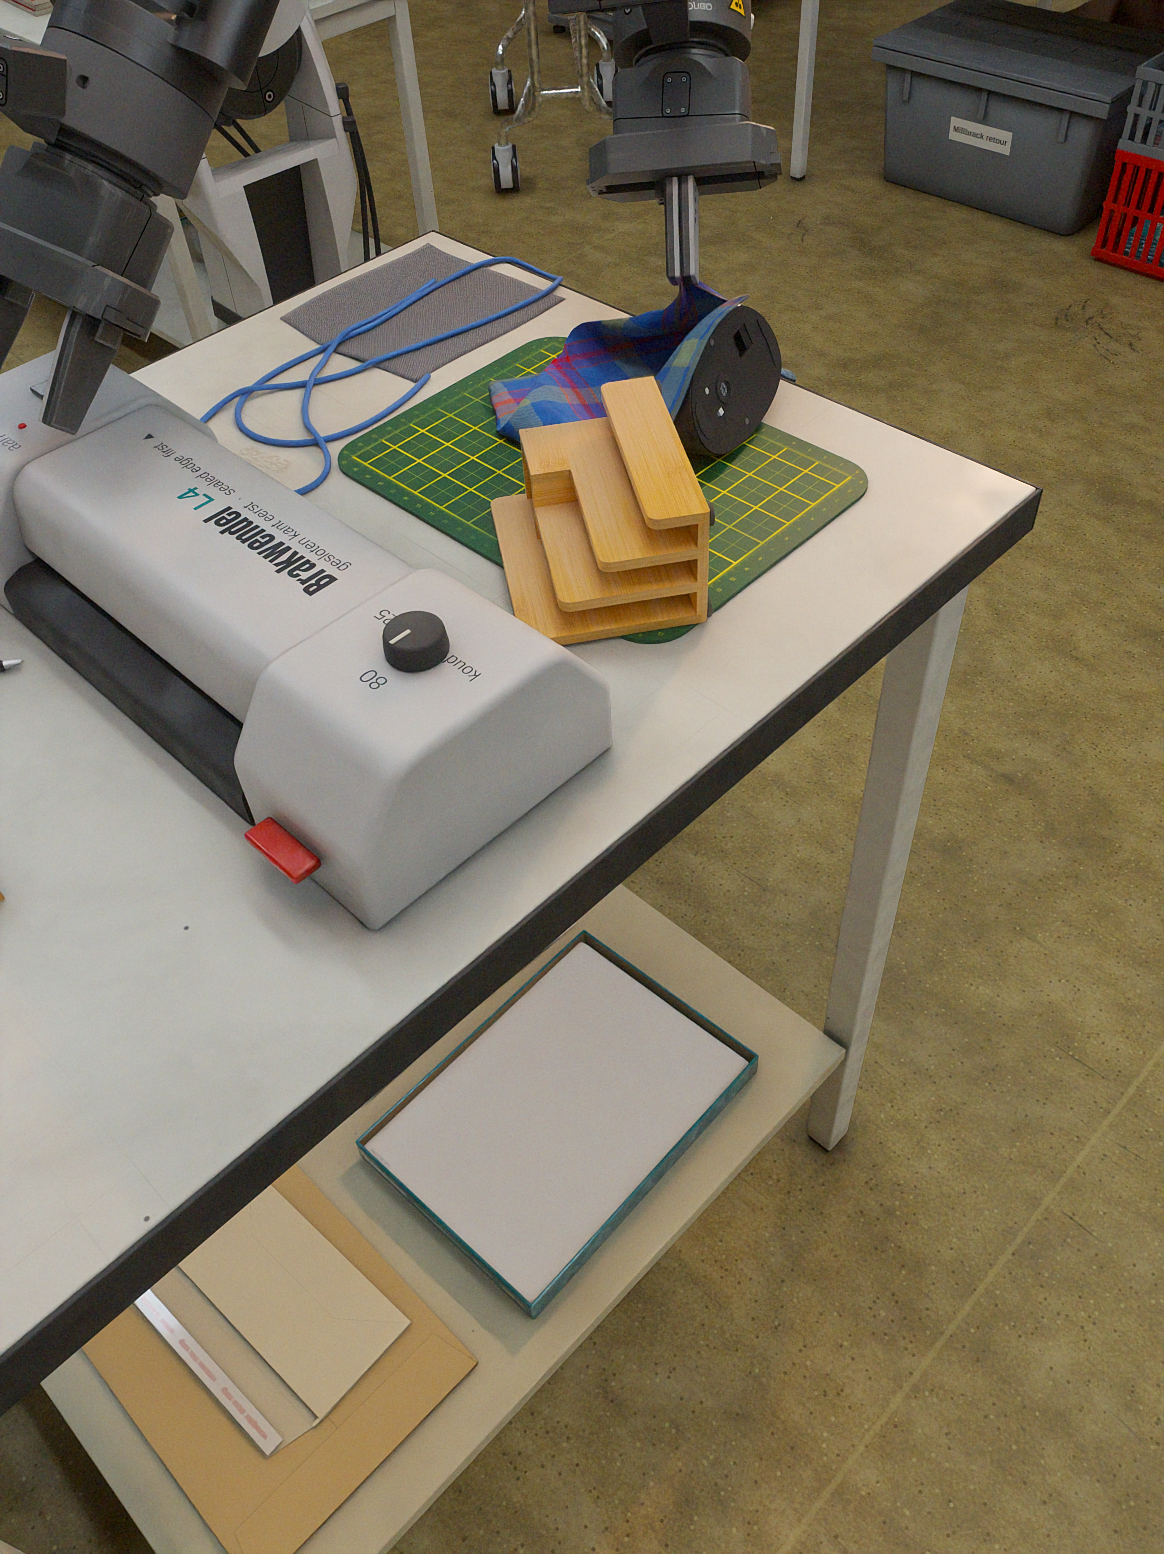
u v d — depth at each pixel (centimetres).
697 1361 128.3
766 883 168.6
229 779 61.6
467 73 377.4
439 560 76.6
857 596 72.4
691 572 69.4
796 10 400.1
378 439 85.4
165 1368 106.6
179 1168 50.8
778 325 267.7
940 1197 138.5
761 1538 117.5
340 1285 110.1
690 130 78.2
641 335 86.3
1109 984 155.5
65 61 55.6
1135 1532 116.3
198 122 65.1
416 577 60.9
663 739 65.5
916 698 89.1
